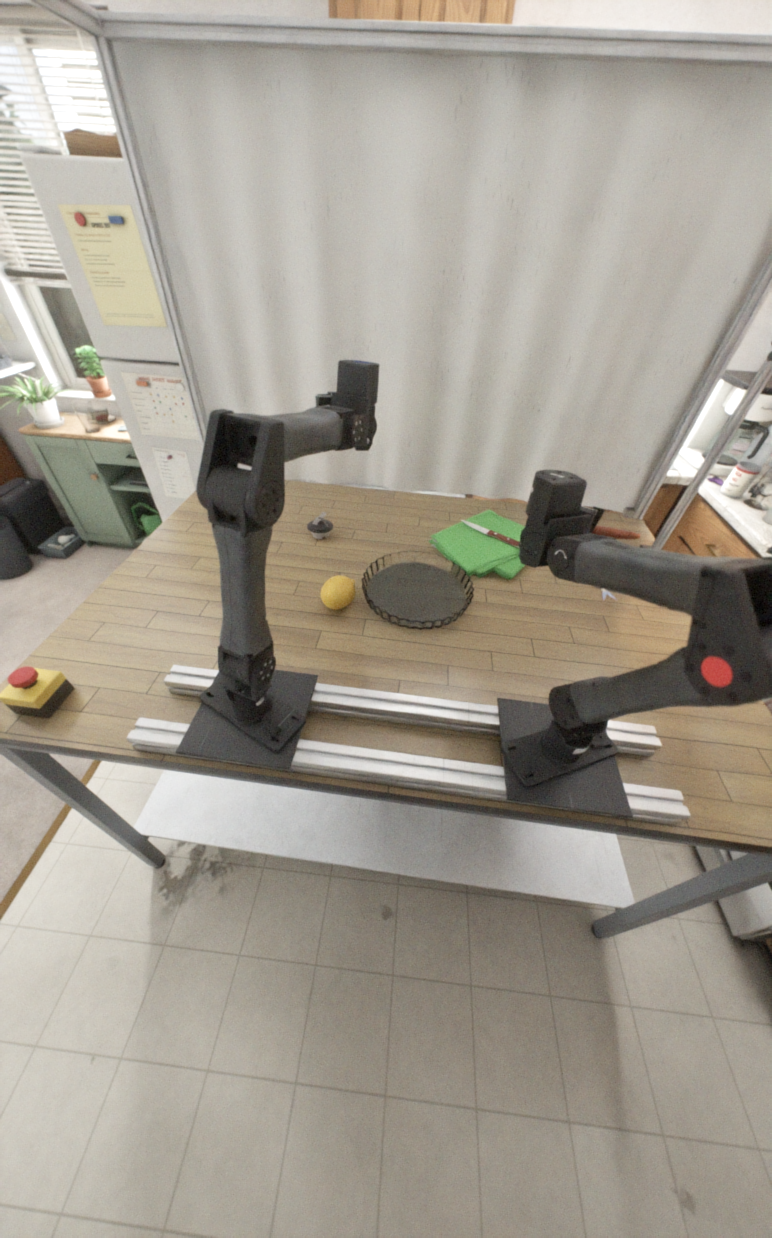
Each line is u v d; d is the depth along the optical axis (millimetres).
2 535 2195
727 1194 925
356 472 1409
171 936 1210
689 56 726
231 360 1194
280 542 1151
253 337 1155
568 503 567
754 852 666
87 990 1118
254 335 1150
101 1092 990
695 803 663
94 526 2463
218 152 914
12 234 1852
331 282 1048
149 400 1479
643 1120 997
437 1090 1017
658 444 1212
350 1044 1067
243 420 469
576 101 801
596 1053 1076
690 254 939
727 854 1266
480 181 899
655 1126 991
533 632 934
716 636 345
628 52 731
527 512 604
